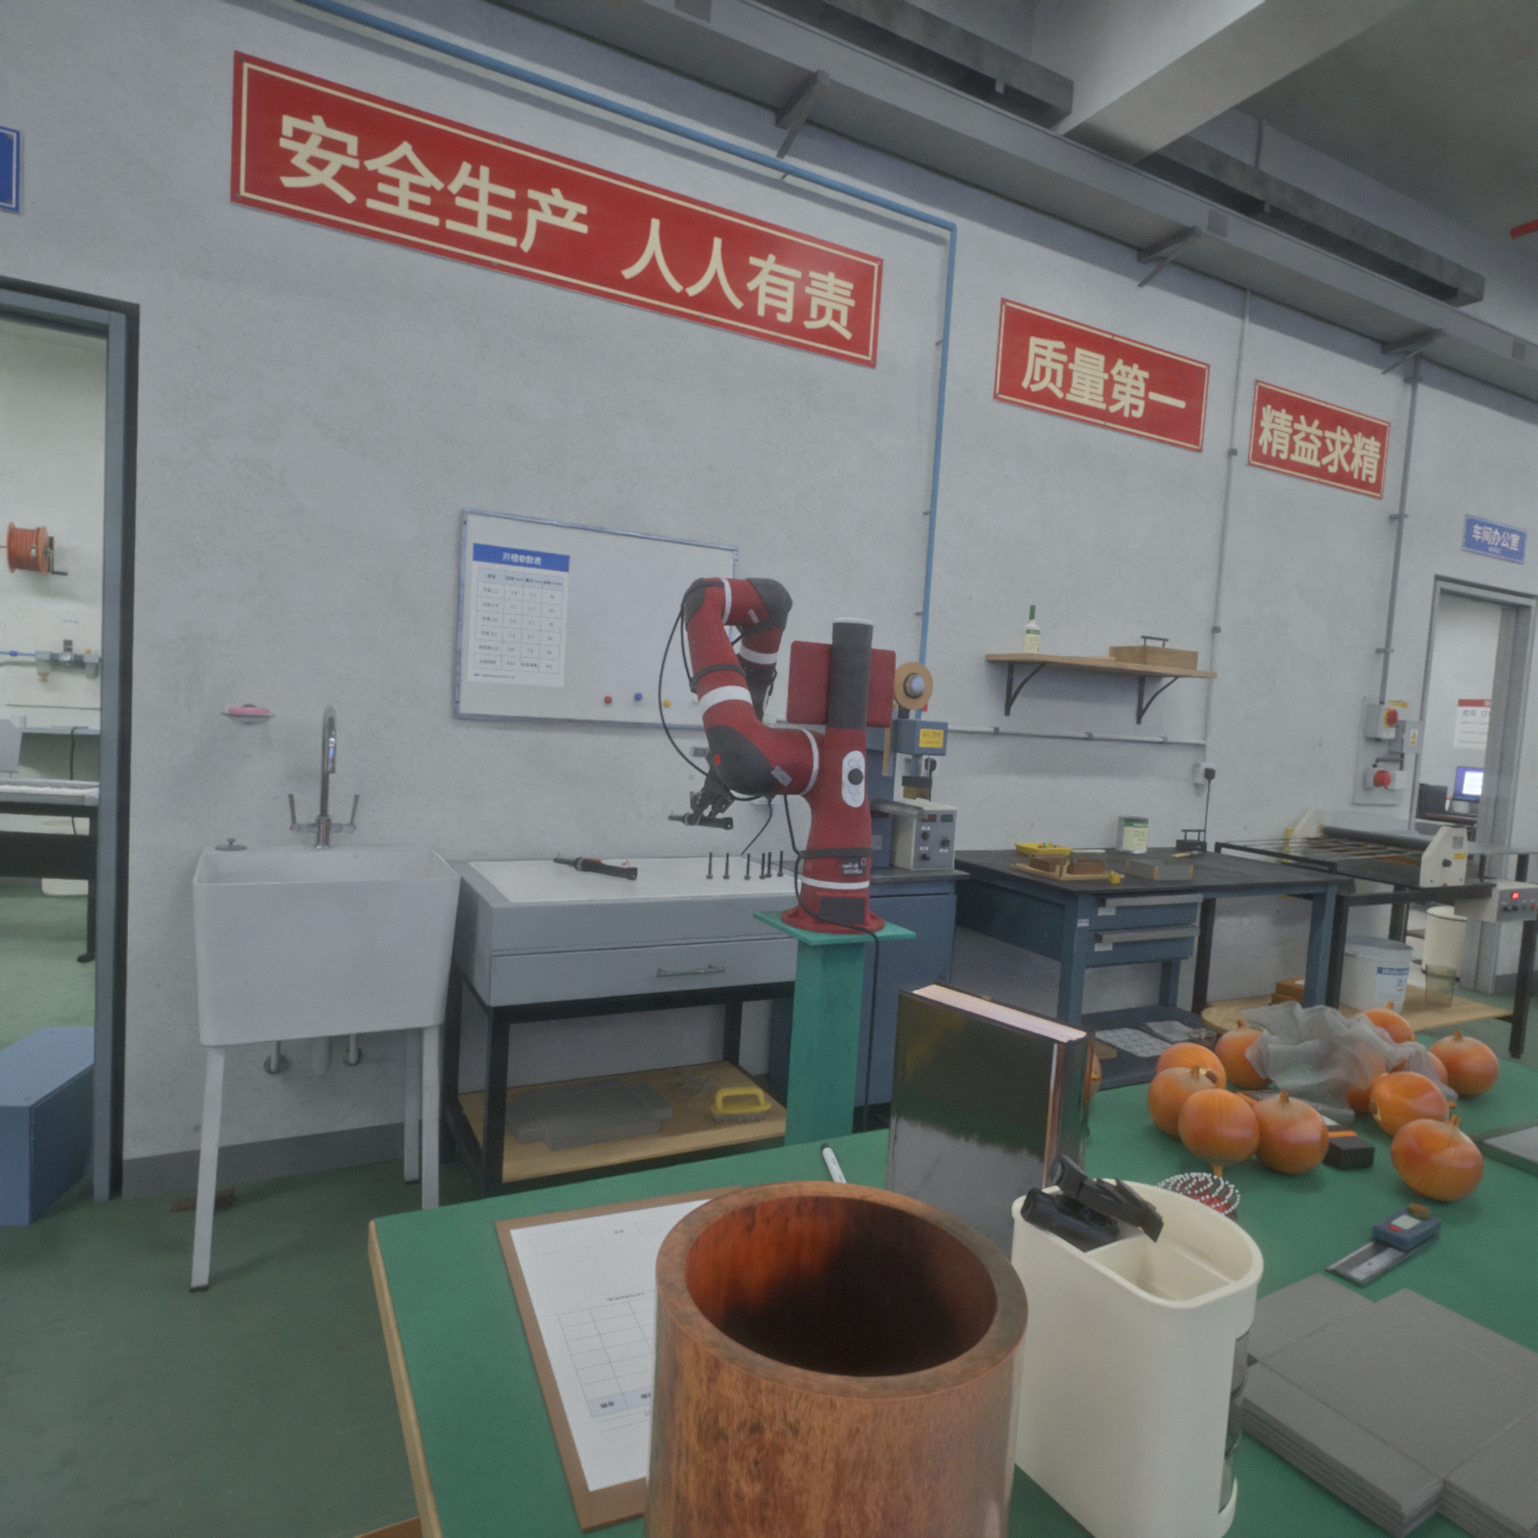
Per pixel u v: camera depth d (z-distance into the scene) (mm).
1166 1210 666
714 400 2894
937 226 3140
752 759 1892
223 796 2396
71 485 5473
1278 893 3248
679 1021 3020
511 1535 546
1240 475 3966
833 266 3029
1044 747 3610
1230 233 3497
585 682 2774
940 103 2895
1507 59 3408
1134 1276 612
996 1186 745
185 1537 1464
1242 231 3524
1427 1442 634
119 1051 2459
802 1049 1989
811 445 3056
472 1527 550
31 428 5369
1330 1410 658
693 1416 424
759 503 2991
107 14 2159
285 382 2379
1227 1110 1028
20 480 5367
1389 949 4162
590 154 2666
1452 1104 1161
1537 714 5185
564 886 2364
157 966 2363
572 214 2652
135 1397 1736
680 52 2654
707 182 2825
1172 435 3762
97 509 5538
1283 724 4229
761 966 2413
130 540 2376
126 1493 1535
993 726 3490
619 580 2793
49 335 5252
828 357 3056
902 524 3237
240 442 2347
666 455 2841
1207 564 3923
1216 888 3102
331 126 2371
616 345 2745
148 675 2303
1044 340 3434
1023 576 3493
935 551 3308
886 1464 396
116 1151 2475
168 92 2222
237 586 2370
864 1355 559
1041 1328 606
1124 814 3832
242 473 2354
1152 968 3983
